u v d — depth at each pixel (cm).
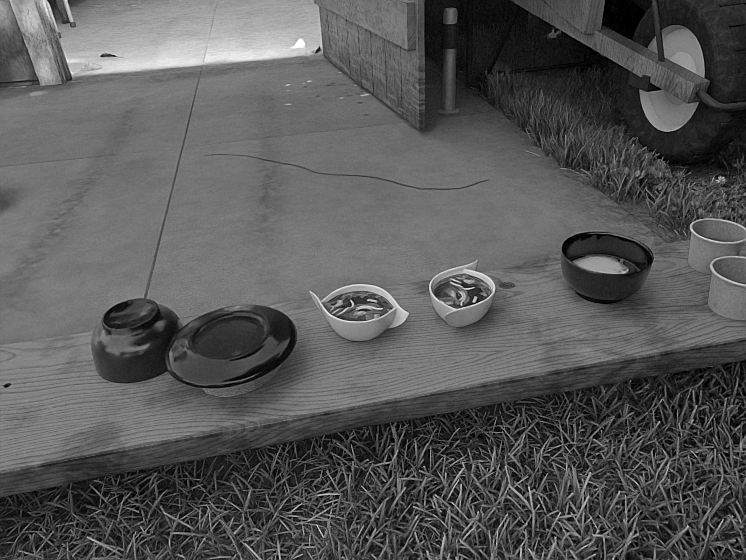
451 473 73.3
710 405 75.4
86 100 229.3
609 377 71.5
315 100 213.5
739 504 62.9
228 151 173.3
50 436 65.1
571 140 147.3
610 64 228.3
